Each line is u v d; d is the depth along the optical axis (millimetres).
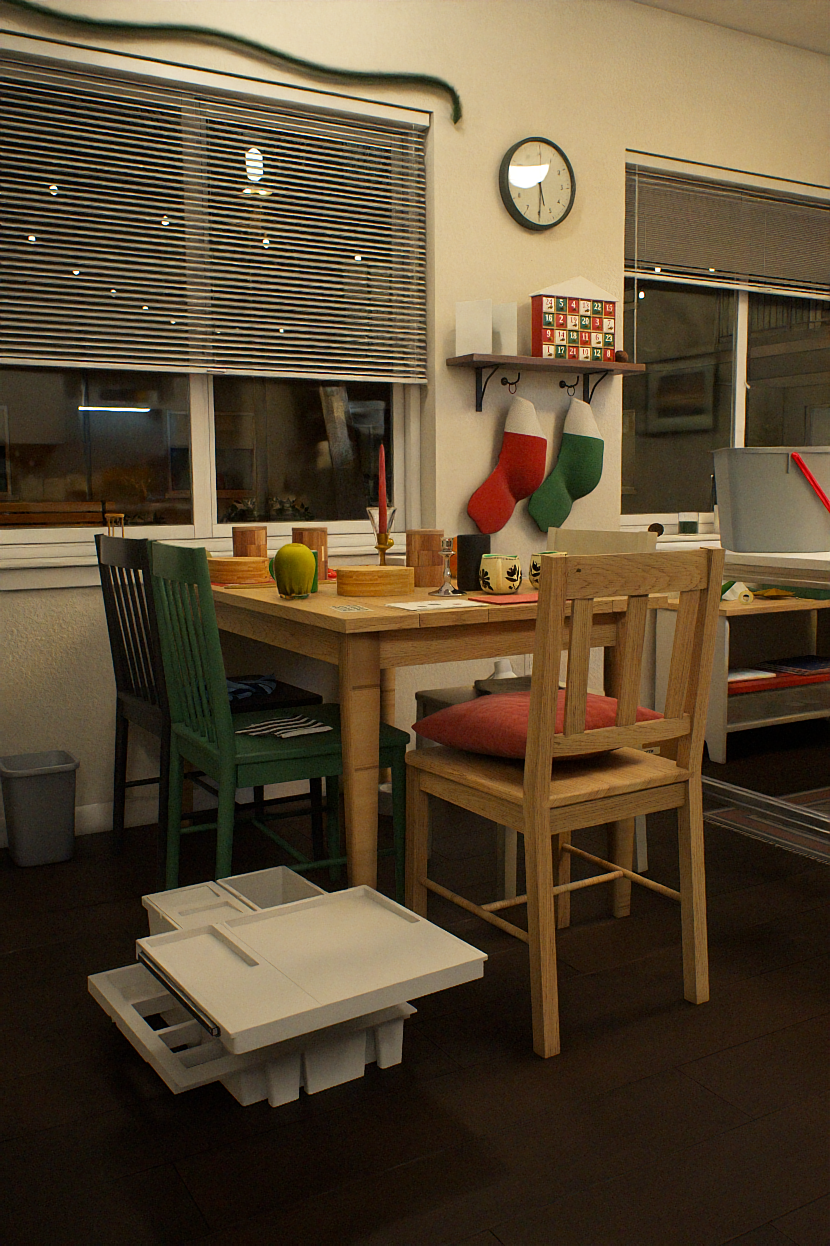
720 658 3878
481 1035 1980
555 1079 1831
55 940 2414
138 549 2586
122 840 2981
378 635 2116
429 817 2915
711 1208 1500
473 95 3574
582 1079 1830
